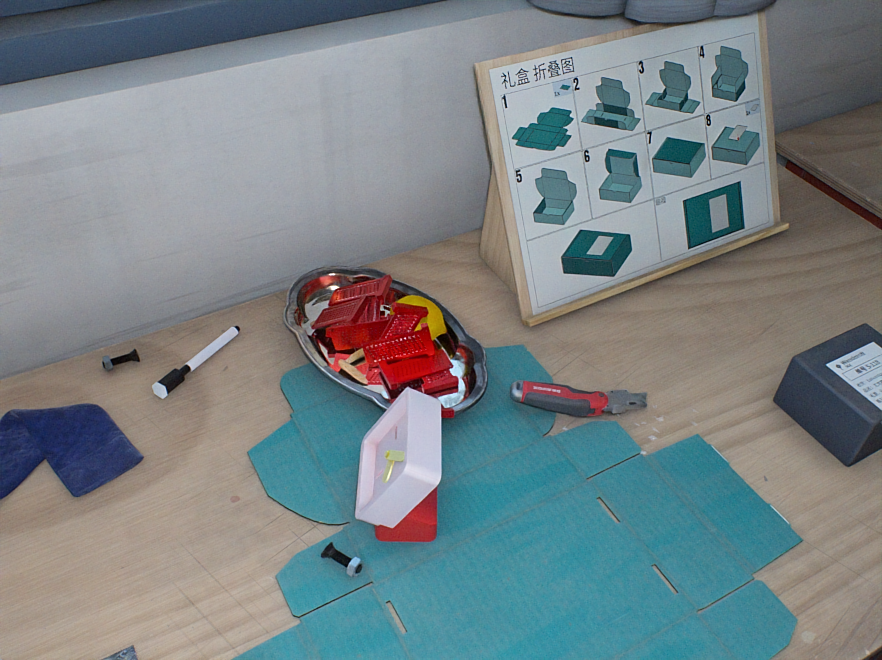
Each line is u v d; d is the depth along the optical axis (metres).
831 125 1.407
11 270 0.867
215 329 0.991
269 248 1.020
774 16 1.222
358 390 0.887
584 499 0.821
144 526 0.787
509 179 0.956
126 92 0.810
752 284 1.084
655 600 0.742
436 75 0.983
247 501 0.811
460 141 1.067
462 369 0.948
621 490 0.830
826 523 0.812
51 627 0.711
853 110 1.449
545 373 0.948
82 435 0.855
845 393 0.840
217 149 0.899
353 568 0.739
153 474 0.832
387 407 0.870
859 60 1.403
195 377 0.932
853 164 1.314
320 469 0.839
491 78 0.920
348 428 0.880
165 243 0.941
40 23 0.809
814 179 1.355
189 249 0.962
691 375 0.957
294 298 0.997
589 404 0.886
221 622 0.718
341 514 0.800
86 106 0.799
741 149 1.110
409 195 1.082
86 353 0.955
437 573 0.756
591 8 0.866
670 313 1.036
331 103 0.935
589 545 0.782
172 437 0.868
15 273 0.871
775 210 1.163
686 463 0.858
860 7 1.312
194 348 0.966
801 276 1.099
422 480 0.710
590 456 0.861
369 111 0.967
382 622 0.720
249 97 0.879
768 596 0.749
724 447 0.879
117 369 0.938
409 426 0.734
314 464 0.843
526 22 1.001
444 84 0.997
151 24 0.840
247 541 0.778
